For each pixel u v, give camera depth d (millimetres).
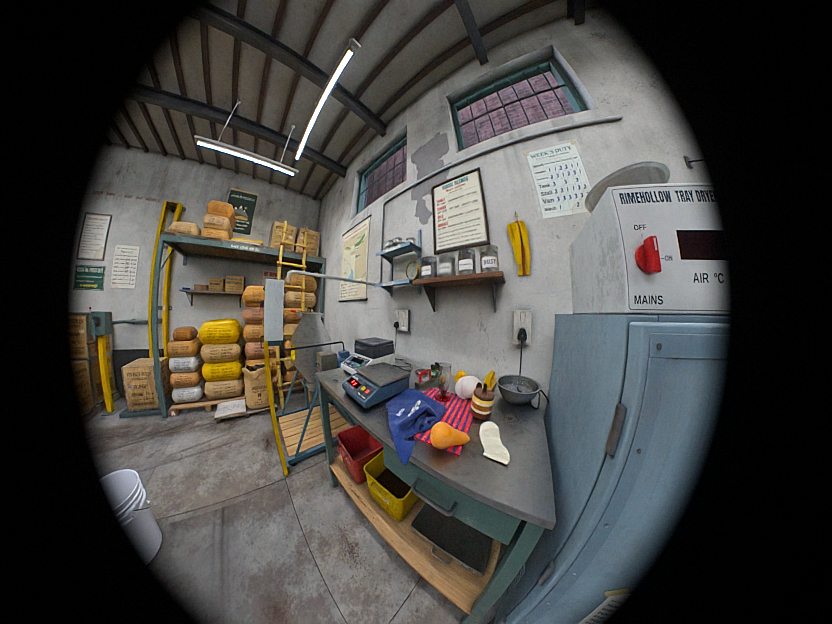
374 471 709
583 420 196
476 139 2013
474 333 859
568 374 329
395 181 3394
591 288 215
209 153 1040
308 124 914
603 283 168
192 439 637
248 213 1858
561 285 542
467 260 752
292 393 2006
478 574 254
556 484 225
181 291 1058
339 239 2088
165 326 910
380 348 958
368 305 1547
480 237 825
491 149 720
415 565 328
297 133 1393
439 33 537
